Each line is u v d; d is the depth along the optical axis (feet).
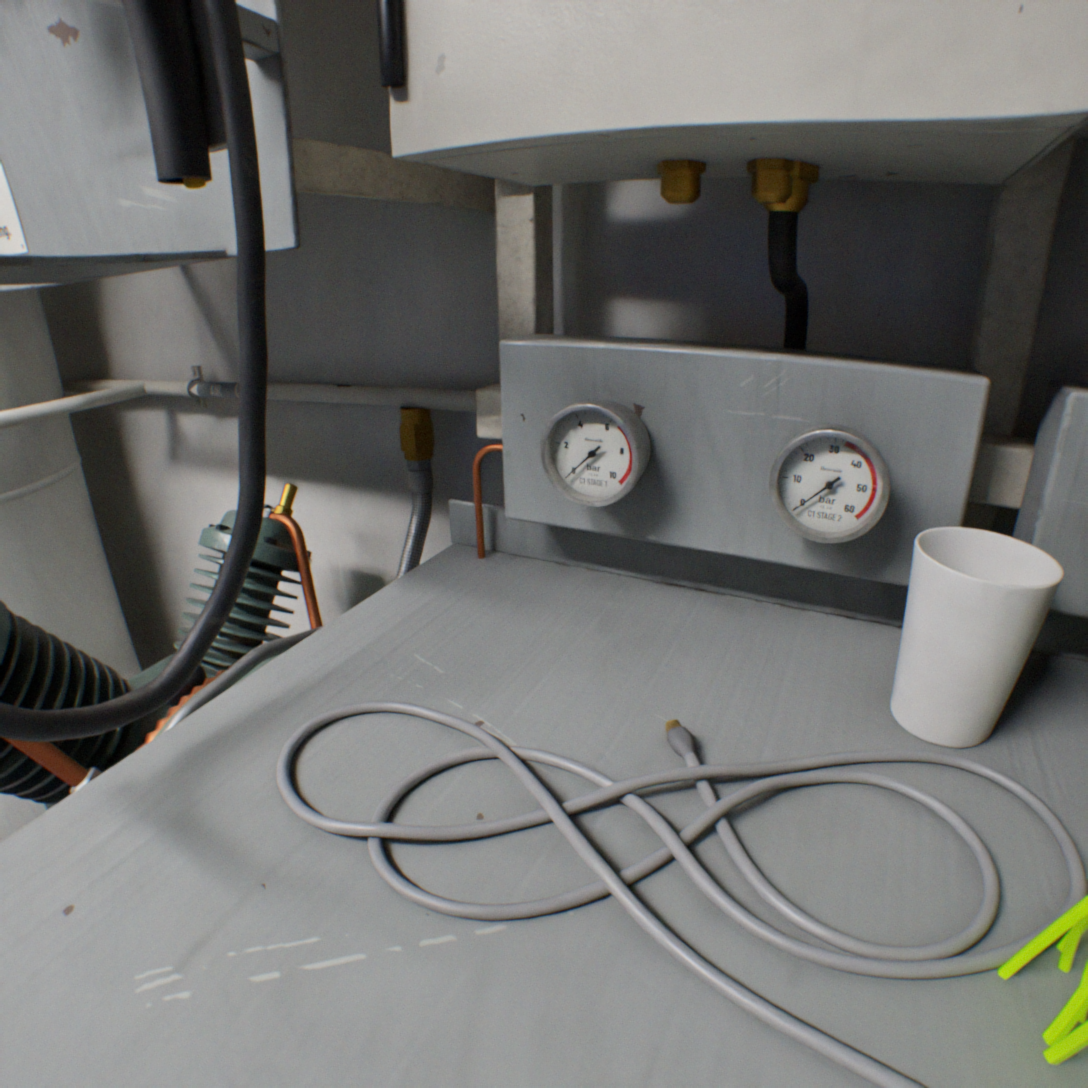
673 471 1.345
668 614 1.476
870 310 1.613
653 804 0.942
